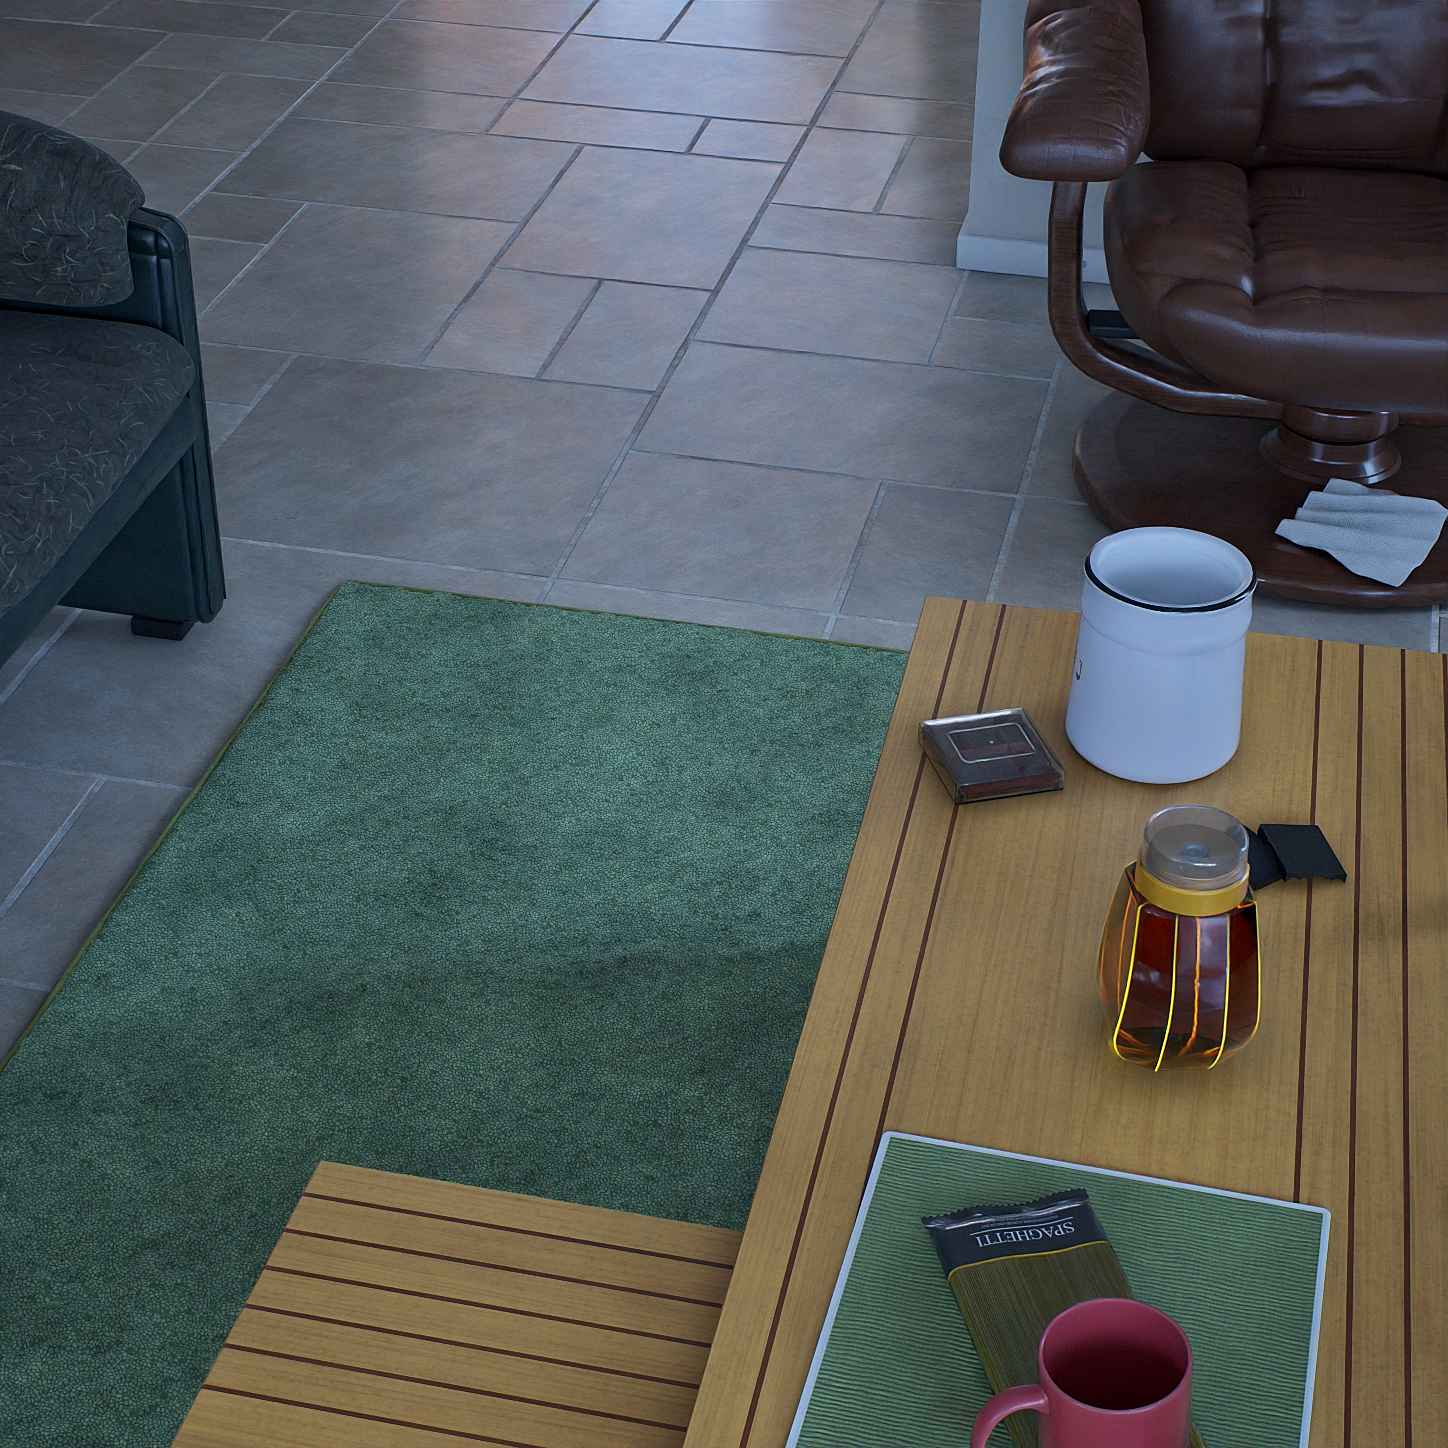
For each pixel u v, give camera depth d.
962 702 2.174
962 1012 1.844
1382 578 3.031
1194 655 2.010
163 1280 2.132
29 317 2.726
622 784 2.725
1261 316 2.856
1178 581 2.109
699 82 4.469
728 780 2.727
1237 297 2.869
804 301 3.740
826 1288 1.623
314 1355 1.628
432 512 3.219
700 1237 1.716
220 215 3.973
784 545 3.161
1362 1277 1.636
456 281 3.784
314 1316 1.655
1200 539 2.080
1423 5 3.142
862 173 4.139
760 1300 1.614
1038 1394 1.414
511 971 2.465
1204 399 3.210
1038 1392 1.414
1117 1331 1.460
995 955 1.897
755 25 4.712
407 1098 2.316
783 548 3.155
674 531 3.187
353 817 2.666
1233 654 2.033
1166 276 2.900
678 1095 2.330
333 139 4.234
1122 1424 1.387
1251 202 3.131
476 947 2.495
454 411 3.444
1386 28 3.152
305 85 4.437
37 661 2.930
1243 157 3.263
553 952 2.492
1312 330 2.847
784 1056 2.372
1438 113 3.202
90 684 2.890
